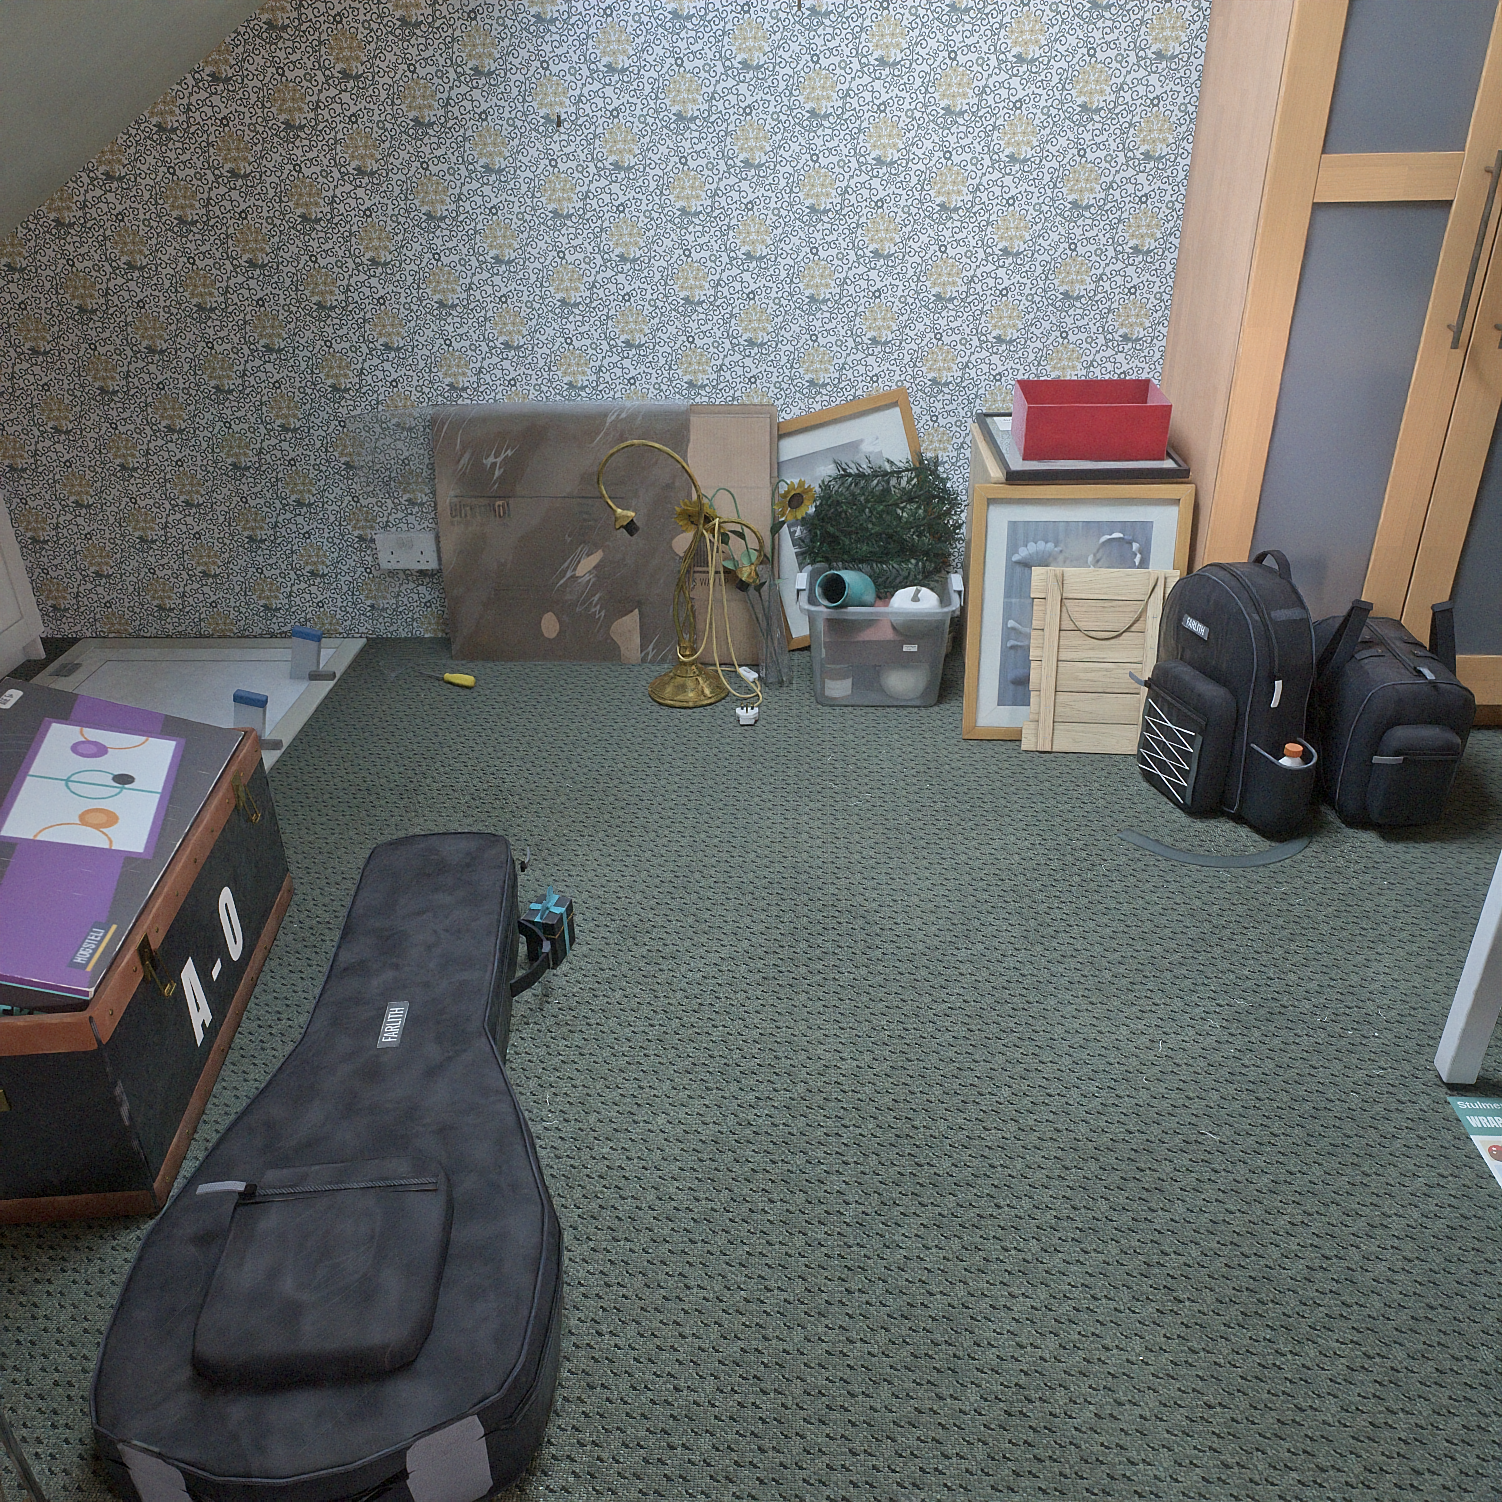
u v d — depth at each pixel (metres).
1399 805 2.257
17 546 3.021
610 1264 1.539
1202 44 2.512
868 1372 1.406
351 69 2.606
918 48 2.539
